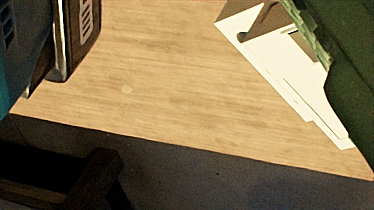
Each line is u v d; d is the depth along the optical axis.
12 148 2.826
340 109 0.062
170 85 0.380
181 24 0.345
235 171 2.334
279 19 0.227
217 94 0.370
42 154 2.761
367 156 0.060
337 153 0.364
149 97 0.394
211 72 0.360
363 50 0.062
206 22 0.337
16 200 2.547
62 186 2.876
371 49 0.062
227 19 0.255
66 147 2.653
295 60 0.229
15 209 2.569
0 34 0.290
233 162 2.305
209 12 0.332
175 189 2.553
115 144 2.506
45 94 0.433
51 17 0.328
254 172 2.297
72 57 0.351
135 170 2.571
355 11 0.064
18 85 0.322
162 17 0.347
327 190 2.212
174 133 0.408
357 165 0.365
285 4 0.088
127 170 2.593
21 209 2.548
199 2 0.330
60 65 0.352
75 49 0.350
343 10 0.064
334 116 0.240
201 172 2.415
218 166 2.352
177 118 0.397
